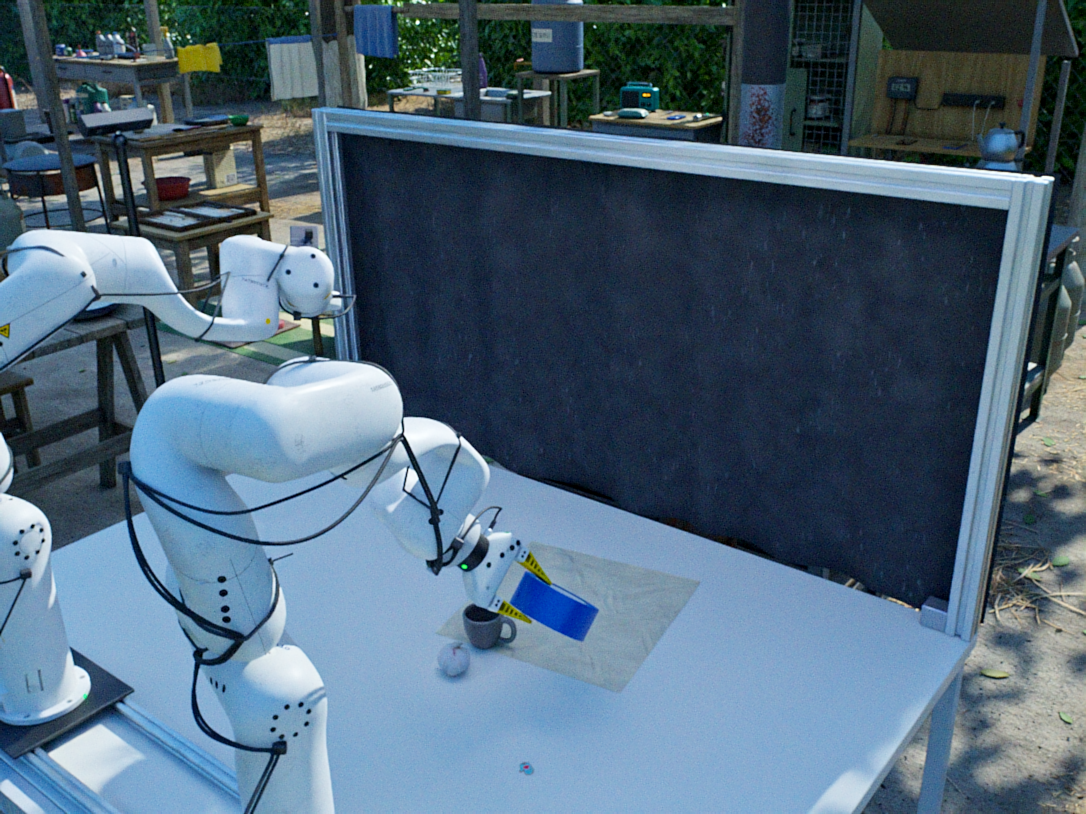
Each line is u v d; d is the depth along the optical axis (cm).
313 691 107.4
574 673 159.7
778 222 168.0
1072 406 434.0
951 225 151.6
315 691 107.6
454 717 151.1
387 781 139.6
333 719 151.2
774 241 169.7
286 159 1005.8
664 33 1045.0
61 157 535.4
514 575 185.2
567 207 195.1
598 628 170.2
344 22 655.3
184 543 96.4
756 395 182.3
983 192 143.1
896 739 145.1
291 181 906.4
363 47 651.5
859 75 614.2
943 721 172.2
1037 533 341.4
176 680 160.1
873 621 170.6
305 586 183.4
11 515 138.6
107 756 145.1
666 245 184.3
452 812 134.4
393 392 104.9
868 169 150.9
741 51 503.0
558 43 717.6
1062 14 534.0
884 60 597.5
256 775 108.7
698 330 184.6
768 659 162.0
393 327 231.9
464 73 361.4
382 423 103.2
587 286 197.6
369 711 152.7
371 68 1409.3
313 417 95.4
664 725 148.7
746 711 151.1
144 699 156.2
